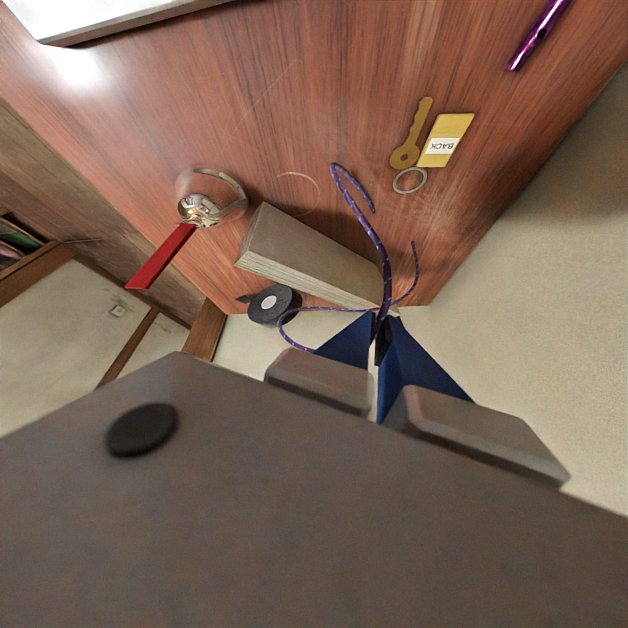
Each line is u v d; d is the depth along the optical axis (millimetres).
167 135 160
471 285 281
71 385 1277
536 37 116
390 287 93
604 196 144
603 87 136
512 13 111
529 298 204
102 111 147
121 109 146
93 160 176
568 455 184
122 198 206
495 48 121
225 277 319
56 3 101
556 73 130
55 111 148
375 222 229
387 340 74
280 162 176
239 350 607
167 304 2000
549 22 108
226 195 177
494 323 249
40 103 144
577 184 158
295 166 179
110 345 1531
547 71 129
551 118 149
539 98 140
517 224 208
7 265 1181
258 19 113
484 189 195
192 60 126
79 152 170
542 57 124
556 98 140
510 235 217
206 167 174
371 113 147
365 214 220
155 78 133
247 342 624
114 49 123
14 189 1002
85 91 139
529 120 150
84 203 1065
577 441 176
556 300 180
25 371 1091
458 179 187
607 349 151
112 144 165
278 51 123
